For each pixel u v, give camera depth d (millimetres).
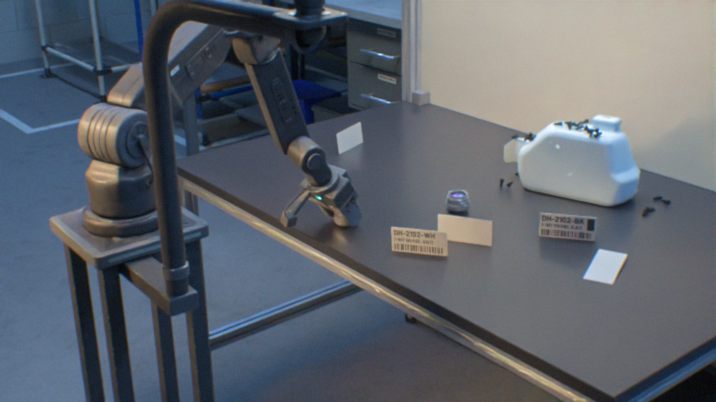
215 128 4407
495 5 2435
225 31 1568
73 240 1433
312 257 1928
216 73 4876
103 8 6543
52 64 6191
